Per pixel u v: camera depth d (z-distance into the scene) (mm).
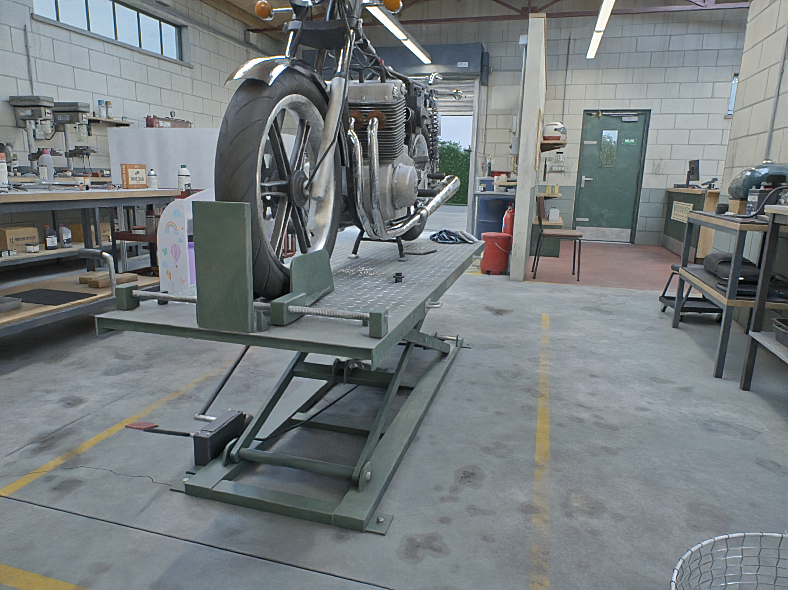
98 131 6033
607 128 8598
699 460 1960
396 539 1491
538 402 2433
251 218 1265
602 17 5933
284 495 1616
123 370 2688
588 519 1601
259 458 1762
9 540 1446
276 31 8587
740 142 4196
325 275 1631
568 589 1325
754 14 4135
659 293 4908
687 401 2488
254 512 1593
